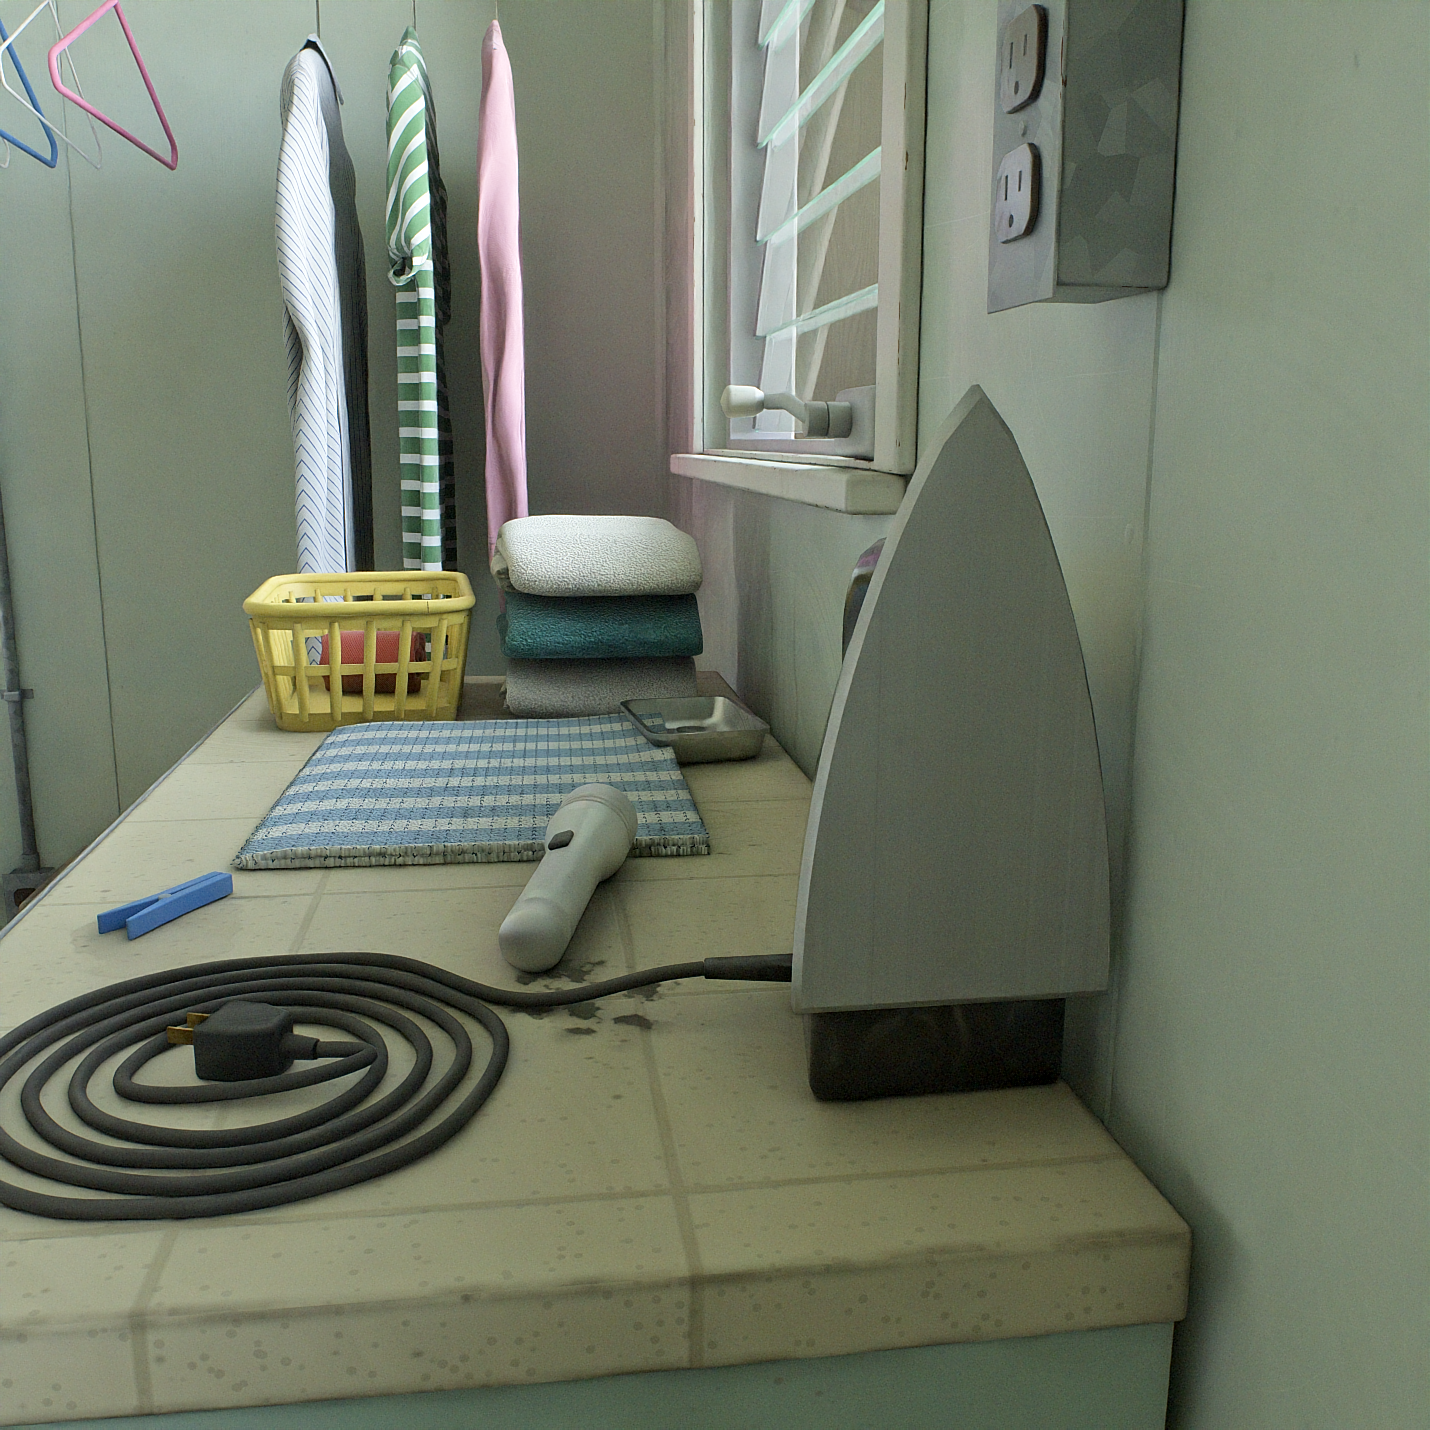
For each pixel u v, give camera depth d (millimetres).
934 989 462
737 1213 411
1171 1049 447
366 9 1777
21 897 1897
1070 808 456
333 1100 467
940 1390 412
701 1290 382
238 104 1778
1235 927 404
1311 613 361
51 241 1778
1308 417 359
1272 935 384
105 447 1838
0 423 1813
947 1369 410
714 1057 515
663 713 1091
